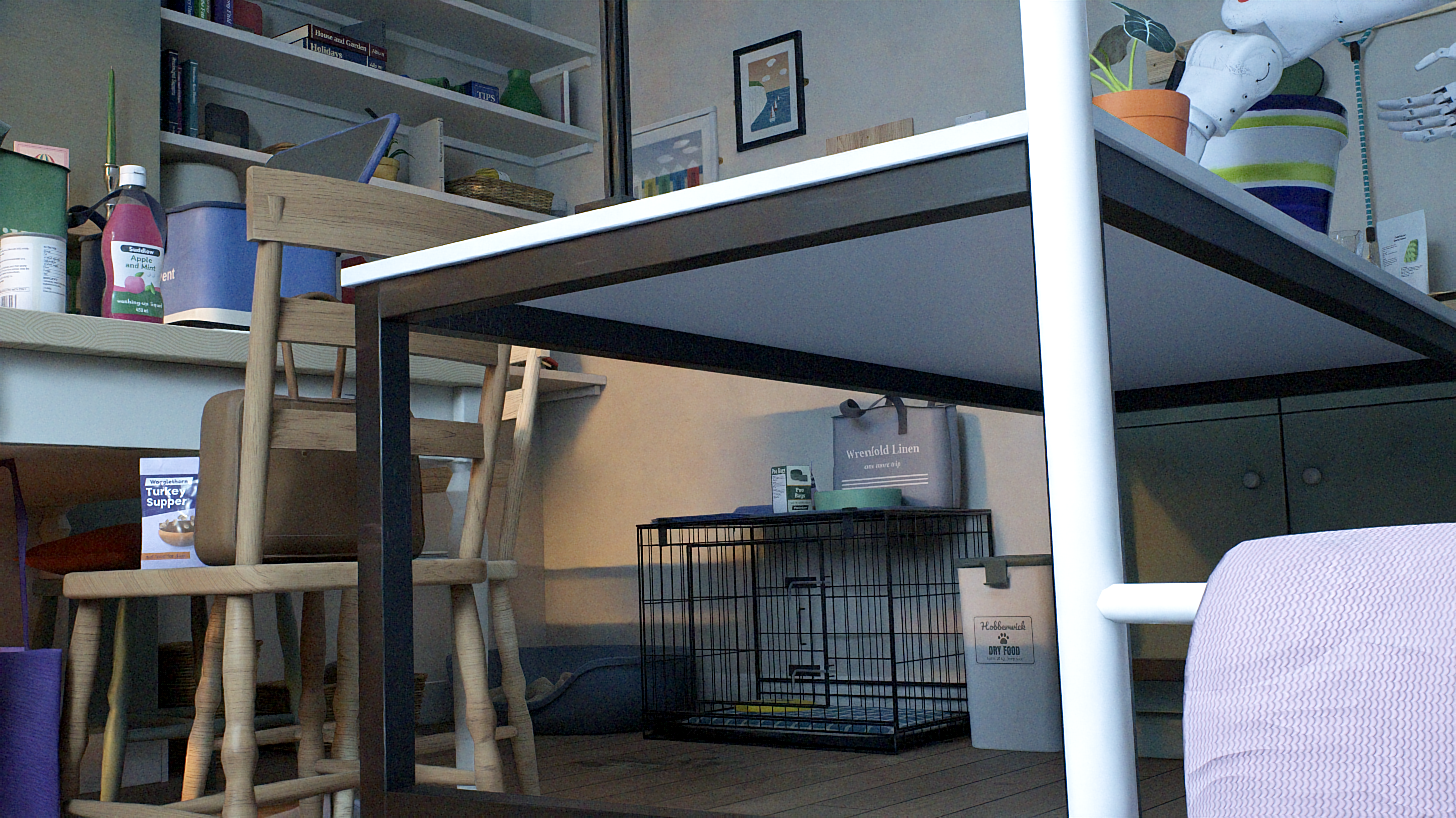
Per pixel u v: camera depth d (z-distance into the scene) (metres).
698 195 1.242
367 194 1.669
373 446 1.491
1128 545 2.977
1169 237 1.244
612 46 1.354
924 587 3.736
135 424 1.788
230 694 1.580
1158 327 2.024
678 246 1.265
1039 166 0.351
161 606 3.620
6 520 2.990
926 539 3.710
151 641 3.224
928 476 3.514
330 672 3.752
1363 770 0.248
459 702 2.144
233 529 1.664
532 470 4.629
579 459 4.557
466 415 2.169
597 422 4.516
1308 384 2.609
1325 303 1.623
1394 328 1.838
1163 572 2.927
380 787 1.453
